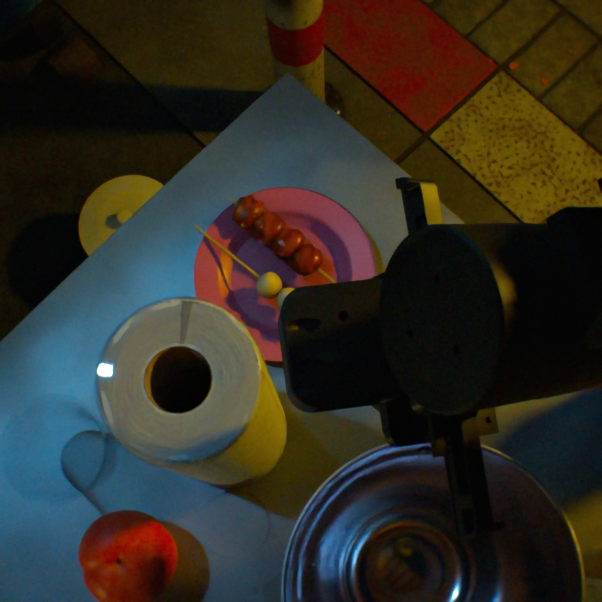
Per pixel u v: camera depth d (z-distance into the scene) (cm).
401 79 166.2
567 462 75.1
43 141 165.9
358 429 76.8
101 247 82.6
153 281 81.4
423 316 27.9
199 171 84.4
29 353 80.0
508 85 165.1
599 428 75.8
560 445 75.5
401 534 73.9
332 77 167.0
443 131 162.8
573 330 26.4
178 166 163.1
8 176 164.1
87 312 80.8
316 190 83.3
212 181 84.0
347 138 84.7
